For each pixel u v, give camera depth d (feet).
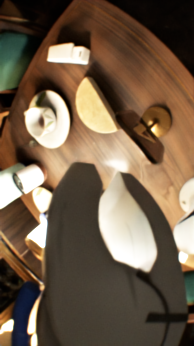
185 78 0.608
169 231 0.227
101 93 0.925
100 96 0.898
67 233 0.177
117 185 0.347
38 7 2.414
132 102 0.867
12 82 1.954
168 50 0.567
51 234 0.169
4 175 1.559
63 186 0.243
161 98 0.753
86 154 1.277
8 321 2.195
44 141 1.418
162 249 0.196
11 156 2.050
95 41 0.748
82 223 0.194
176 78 0.639
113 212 0.339
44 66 1.052
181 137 0.796
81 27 0.720
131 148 1.030
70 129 1.243
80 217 0.201
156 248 0.195
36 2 2.300
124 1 1.608
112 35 0.673
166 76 0.666
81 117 1.030
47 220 0.184
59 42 0.864
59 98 1.080
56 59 0.830
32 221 4.002
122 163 1.128
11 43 1.123
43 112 1.075
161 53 0.601
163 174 0.977
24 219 3.864
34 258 3.537
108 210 0.363
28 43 1.313
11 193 1.581
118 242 0.318
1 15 1.258
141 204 0.264
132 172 1.115
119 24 0.603
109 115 0.903
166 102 0.749
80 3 0.587
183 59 1.875
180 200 0.946
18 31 1.063
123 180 0.320
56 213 0.194
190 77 0.587
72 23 0.723
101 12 0.589
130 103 0.877
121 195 0.310
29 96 1.312
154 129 0.848
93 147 1.204
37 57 1.033
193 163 0.818
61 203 0.211
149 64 0.679
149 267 0.175
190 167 0.841
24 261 3.309
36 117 1.273
